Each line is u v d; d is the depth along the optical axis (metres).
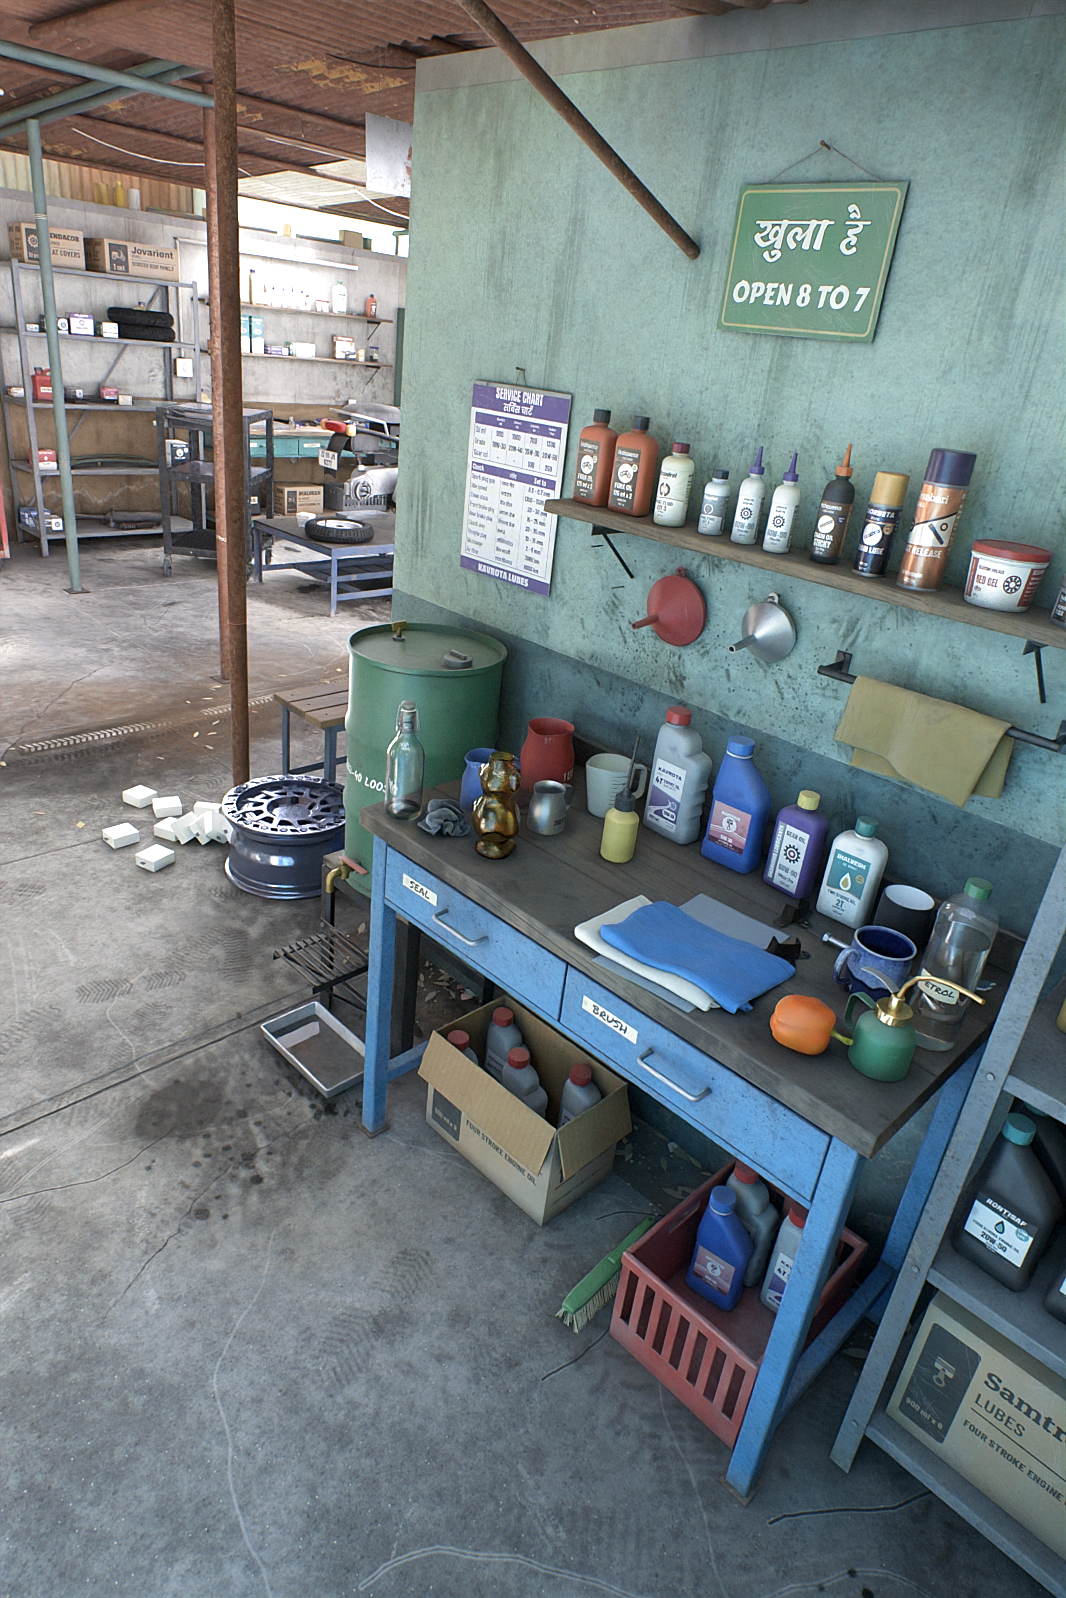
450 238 2.130
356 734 2.154
